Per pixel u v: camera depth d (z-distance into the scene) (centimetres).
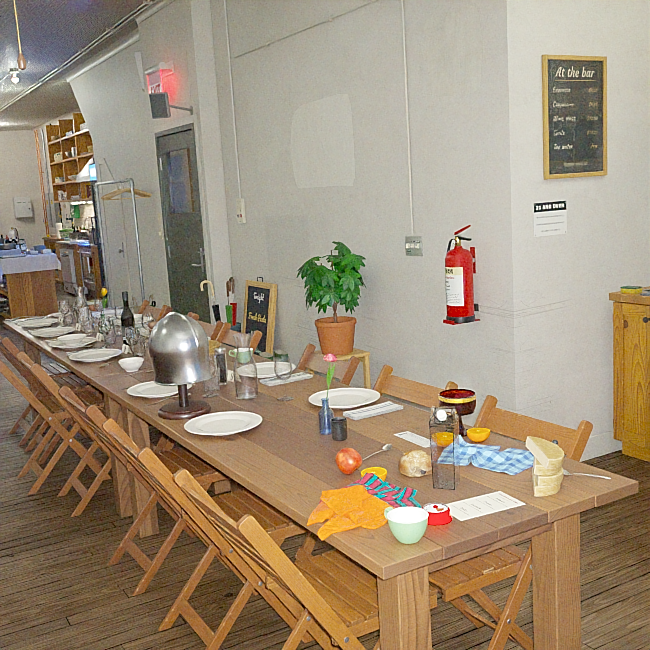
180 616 312.5
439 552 184.1
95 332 517.5
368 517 201.4
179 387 309.5
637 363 433.7
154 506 388.1
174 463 353.1
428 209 463.8
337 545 193.4
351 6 501.7
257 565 245.6
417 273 481.1
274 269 642.4
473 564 243.2
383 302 516.3
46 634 305.5
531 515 198.4
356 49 503.5
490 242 423.0
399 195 485.9
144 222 924.8
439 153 448.5
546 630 225.7
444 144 443.8
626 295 429.8
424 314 480.7
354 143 519.8
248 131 648.4
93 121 1045.3
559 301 430.5
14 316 1079.5
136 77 880.6
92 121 1049.3
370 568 181.4
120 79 928.3
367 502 207.8
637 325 430.3
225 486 439.6
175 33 706.0
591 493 209.6
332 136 541.1
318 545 366.9
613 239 445.5
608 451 461.7
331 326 508.8
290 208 605.7
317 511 205.1
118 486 409.8
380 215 505.9
